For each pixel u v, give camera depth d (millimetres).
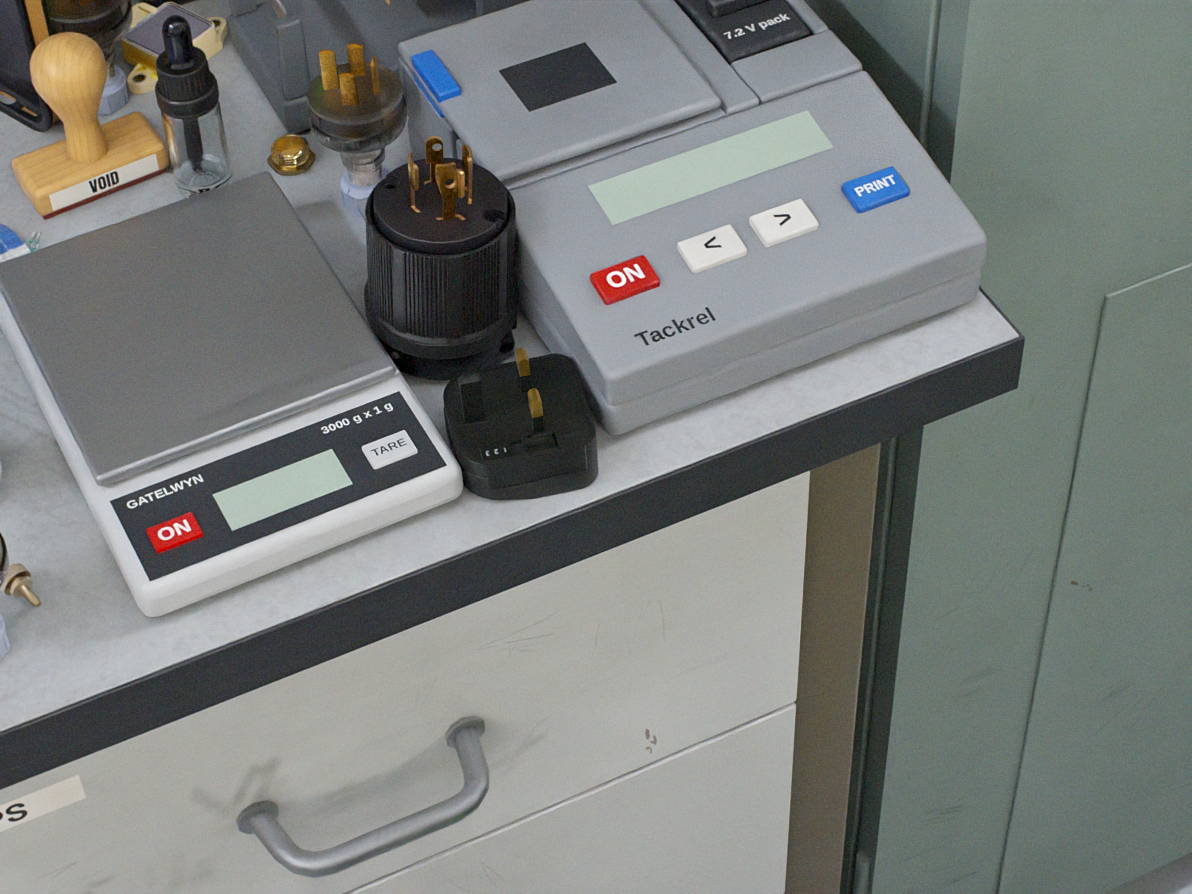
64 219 1022
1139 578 1369
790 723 1149
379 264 914
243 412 900
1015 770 1465
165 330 931
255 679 882
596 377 903
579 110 964
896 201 948
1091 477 1271
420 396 944
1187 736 1538
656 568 1014
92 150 1017
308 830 1027
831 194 948
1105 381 1215
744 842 1208
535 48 992
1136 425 1257
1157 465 1294
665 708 1090
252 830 997
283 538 870
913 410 957
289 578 883
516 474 894
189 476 889
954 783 1440
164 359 920
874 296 932
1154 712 1493
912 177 955
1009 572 1303
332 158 1044
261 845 1019
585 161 956
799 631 1098
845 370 948
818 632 1132
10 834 937
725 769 1151
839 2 1090
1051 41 1023
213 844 1003
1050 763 1475
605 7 1010
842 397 938
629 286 914
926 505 1221
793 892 1298
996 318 965
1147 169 1115
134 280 951
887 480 1234
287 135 1040
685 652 1067
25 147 1055
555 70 981
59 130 1063
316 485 883
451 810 996
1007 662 1369
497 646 1000
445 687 1002
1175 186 1134
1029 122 1053
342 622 883
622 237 931
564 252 926
